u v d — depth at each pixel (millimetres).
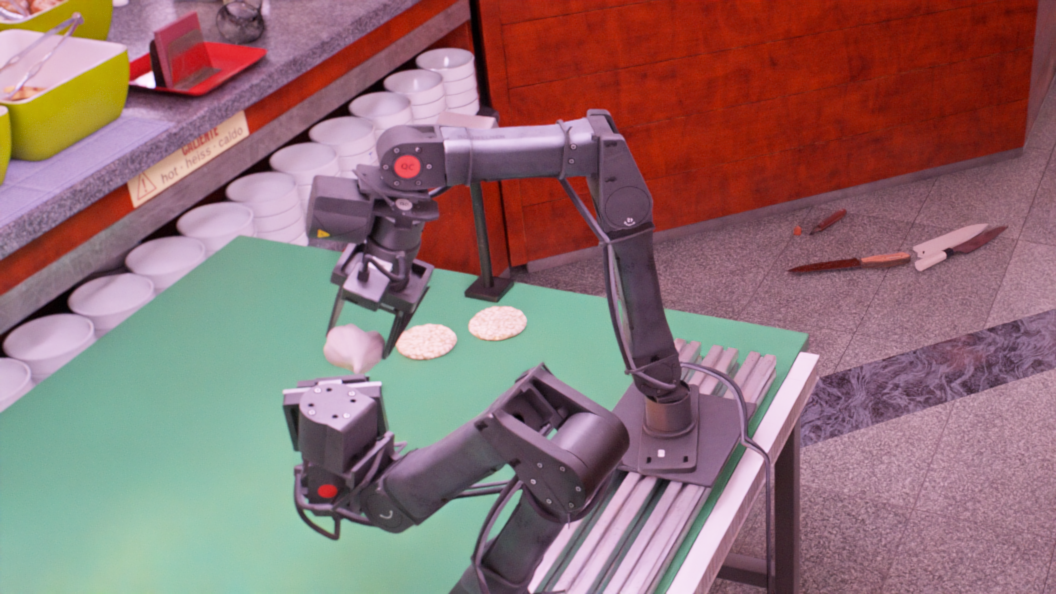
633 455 1846
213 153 2481
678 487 1801
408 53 3022
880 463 3032
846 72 3859
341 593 1686
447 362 2104
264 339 2149
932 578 2731
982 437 3116
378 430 1540
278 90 2625
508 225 3582
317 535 1773
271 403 2009
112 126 2338
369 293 1550
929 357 3383
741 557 2458
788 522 2345
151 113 2387
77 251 2211
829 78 3842
